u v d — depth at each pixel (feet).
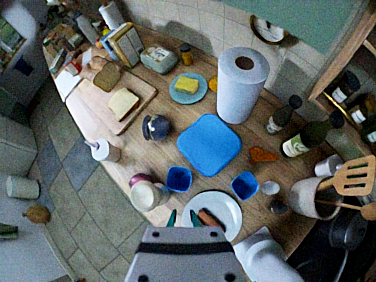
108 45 1.926
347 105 0.842
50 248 4.037
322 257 1.112
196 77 1.921
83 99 2.120
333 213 0.900
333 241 1.122
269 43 1.031
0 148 3.548
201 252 0.283
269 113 1.703
